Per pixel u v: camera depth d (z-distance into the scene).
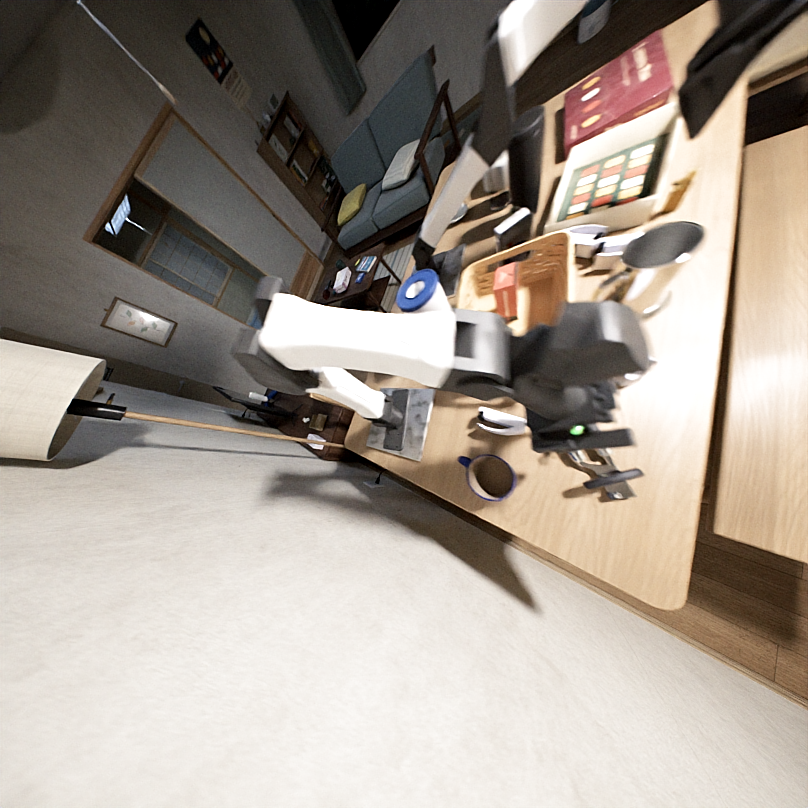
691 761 0.276
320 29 1.908
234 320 2.598
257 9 1.961
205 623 0.258
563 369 0.151
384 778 0.186
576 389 0.218
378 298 1.826
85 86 1.543
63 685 0.177
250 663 0.235
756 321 0.438
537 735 0.253
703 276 0.317
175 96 1.887
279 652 0.254
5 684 0.167
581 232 0.426
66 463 0.462
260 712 0.201
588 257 0.420
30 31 1.309
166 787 0.149
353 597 0.367
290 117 2.475
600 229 0.400
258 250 2.661
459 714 0.250
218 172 2.230
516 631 0.411
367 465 1.479
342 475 1.066
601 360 0.143
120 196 1.796
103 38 1.553
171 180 1.988
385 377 0.695
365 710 0.227
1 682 0.167
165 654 0.218
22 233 1.481
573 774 0.228
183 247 3.756
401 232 2.247
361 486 0.991
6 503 0.322
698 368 0.294
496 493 0.396
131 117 1.731
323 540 0.497
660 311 0.332
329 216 2.201
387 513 0.778
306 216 3.019
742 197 0.504
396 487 1.177
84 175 1.623
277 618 0.292
